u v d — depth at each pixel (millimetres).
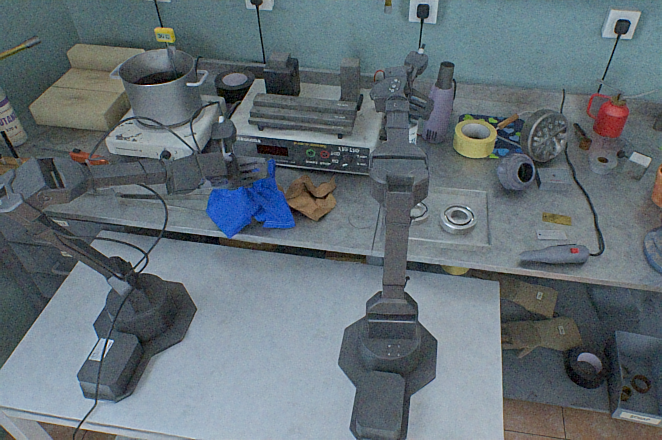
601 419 1850
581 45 1656
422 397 1063
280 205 1280
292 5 1709
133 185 1395
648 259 1229
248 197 1262
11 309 1737
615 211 1351
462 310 1217
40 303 1718
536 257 1200
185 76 1398
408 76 1121
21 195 830
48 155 1480
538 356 1797
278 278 1275
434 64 1775
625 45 1636
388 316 1033
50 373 1089
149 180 959
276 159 1431
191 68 1492
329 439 1000
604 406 1673
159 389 1067
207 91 1732
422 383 1075
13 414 1064
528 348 1799
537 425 1831
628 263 1226
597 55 1670
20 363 1104
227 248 1342
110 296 1129
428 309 1217
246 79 1715
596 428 1827
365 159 1385
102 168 926
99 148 1506
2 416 1076
